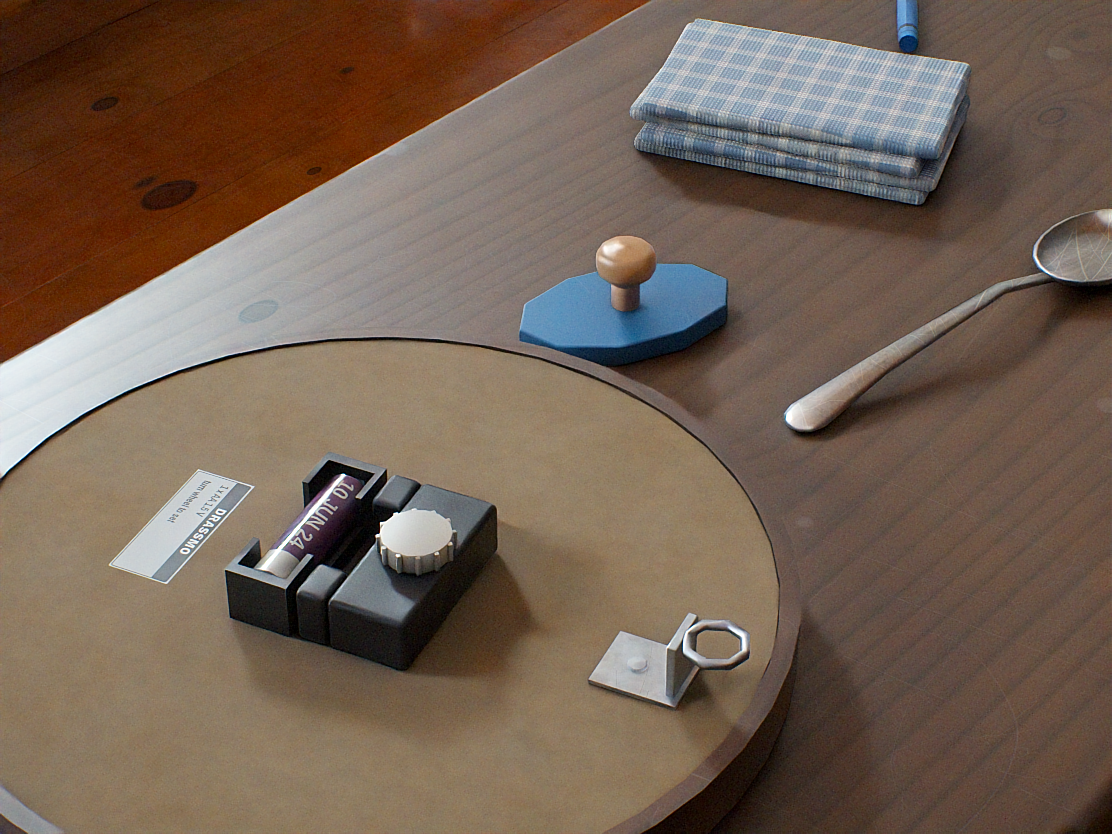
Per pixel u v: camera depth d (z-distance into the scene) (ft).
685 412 2.595
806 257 2.989
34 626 2.334
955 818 2.256
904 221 3.053
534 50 8.530
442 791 2.164
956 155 3.178
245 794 2.161
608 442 2.560
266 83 8.345
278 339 2.699
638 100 3.173
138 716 2.238
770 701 2.250
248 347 2.687
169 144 8.029
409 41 8.579
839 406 2.723
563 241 3.016
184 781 2.173
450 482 2.507
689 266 2.922
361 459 2.536
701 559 2.412
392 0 8.818
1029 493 2.630
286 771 2.183
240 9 8.762
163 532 2.441
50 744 2.209
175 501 2.480
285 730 2.224
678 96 3.142
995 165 3.158
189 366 2.659
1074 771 2.304
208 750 2.204
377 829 2.128
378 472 2.422
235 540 2.434
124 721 2.233
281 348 2.691
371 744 2.210
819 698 2.381
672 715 2.240
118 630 2.329
